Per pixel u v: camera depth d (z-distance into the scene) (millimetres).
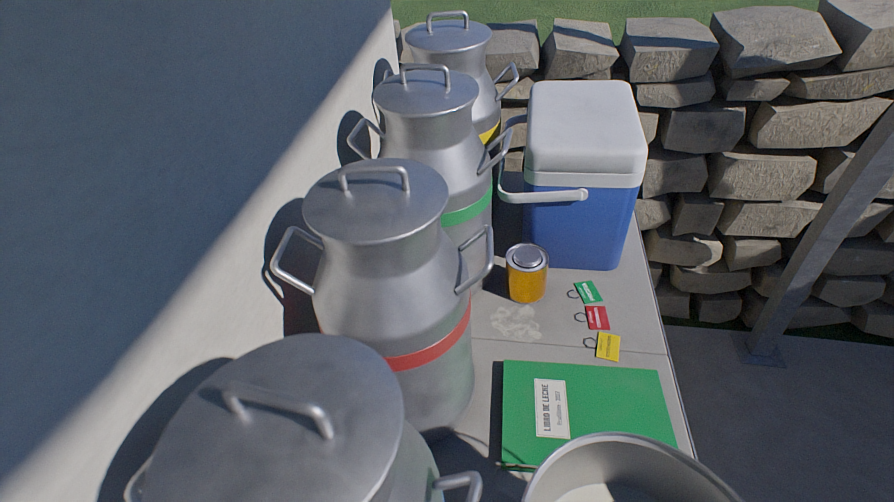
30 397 463
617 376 1013
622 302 1188
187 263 624
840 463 1709
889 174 1471
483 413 987
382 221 668
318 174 989
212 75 658
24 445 467
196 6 630
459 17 5454
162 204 579
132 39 539
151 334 575
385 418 454
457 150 997
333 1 1035
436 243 745
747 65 1488
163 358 596
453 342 813
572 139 1096
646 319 1147
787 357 1991
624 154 1051
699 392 1885
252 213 760
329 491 408
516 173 1630
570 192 1109
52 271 466
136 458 575
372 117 1315
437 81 995
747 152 1687
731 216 1827
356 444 433
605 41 1615
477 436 952
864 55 1459
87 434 515
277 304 852
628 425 935
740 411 1828
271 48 799
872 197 1517
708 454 1716
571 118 1168
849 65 1481
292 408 418
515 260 1155
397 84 995
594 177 1089
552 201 1132
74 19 485
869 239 1859
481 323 1157
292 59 867
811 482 1663
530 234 1224
